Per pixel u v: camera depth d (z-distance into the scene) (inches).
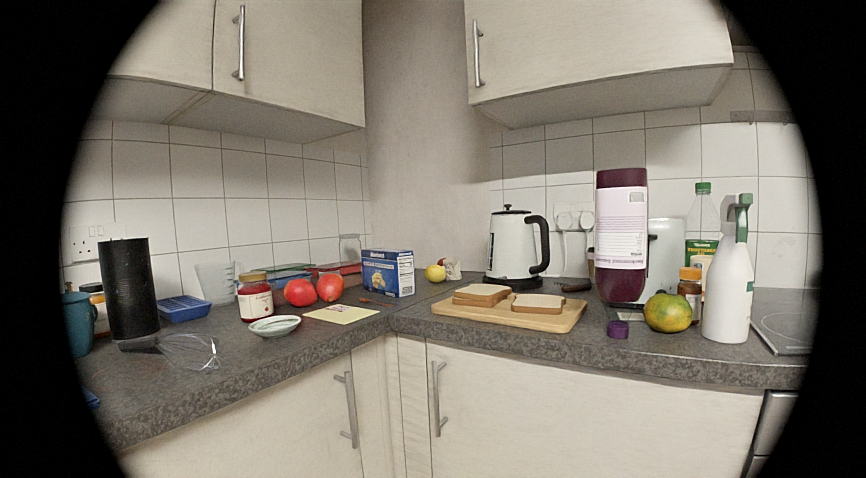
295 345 22.16
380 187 57.91
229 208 38.50
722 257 18.68
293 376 22.64
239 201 39.54
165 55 21.52
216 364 18.99
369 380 29.31
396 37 52.30
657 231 25.37
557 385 22.66
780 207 29.72
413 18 50.19
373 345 29.64
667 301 20.80
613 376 20.62
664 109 34.63
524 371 23.84
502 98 32.13
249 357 20.13
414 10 49.90
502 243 36.54
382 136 56.28
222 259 38.01
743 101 30.21
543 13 28.49
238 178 39.26
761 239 31.18
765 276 31.31
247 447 19.57
